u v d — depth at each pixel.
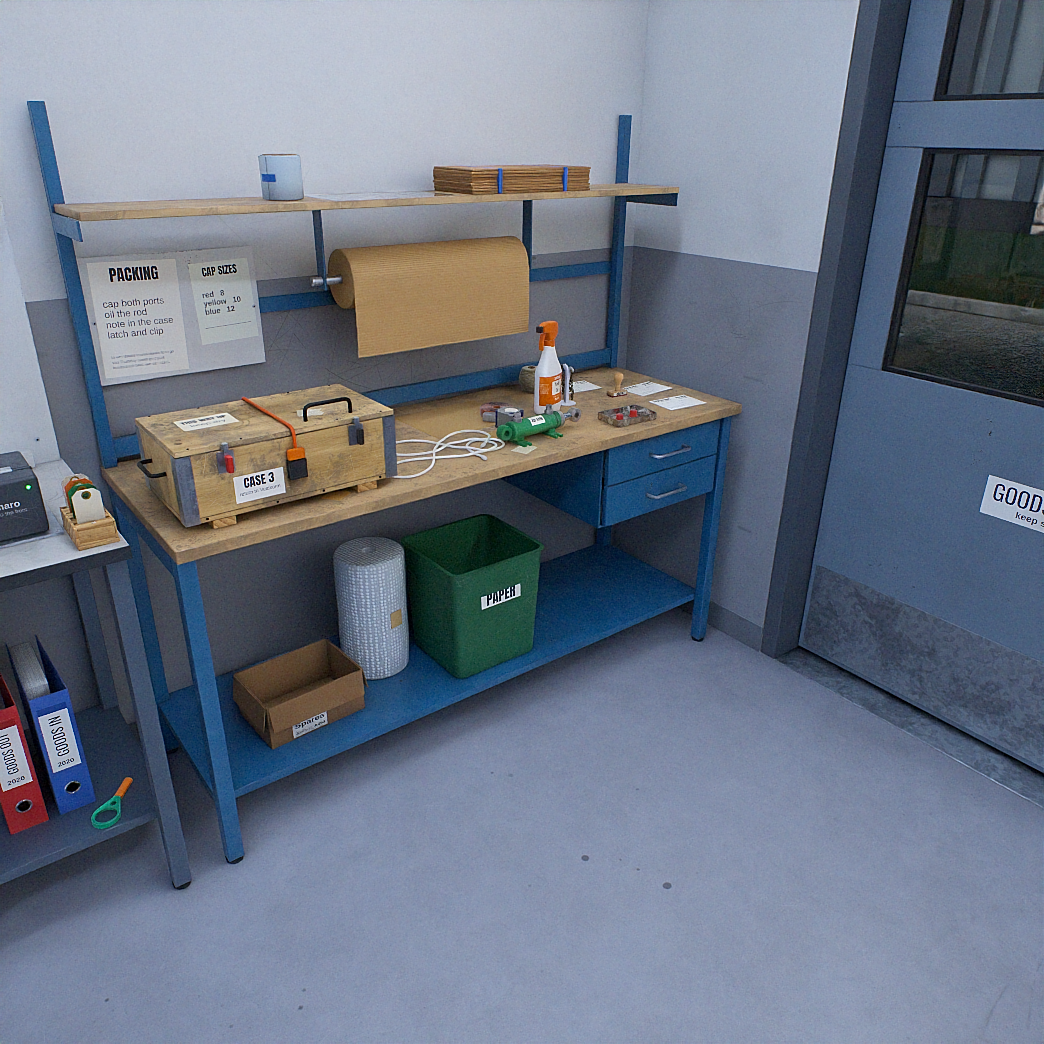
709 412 2.582
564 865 2.106
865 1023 1.738
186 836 2.183
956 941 1.917
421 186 2.418
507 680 2.814
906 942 1.914
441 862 2.112
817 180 2.370
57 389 2.028
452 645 2.463
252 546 2.482
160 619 2.386
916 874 2.090
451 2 2.289
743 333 2.698
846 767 2.441
